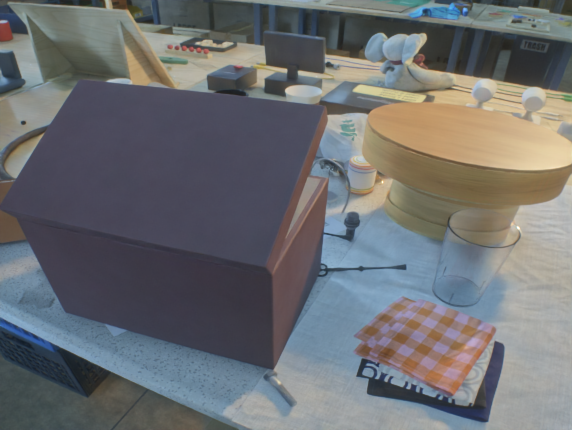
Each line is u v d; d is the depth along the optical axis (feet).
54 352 3.748
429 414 1.634
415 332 1.895
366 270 2.284
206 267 1.469
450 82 4.738
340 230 2.557
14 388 4.314
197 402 1.668
